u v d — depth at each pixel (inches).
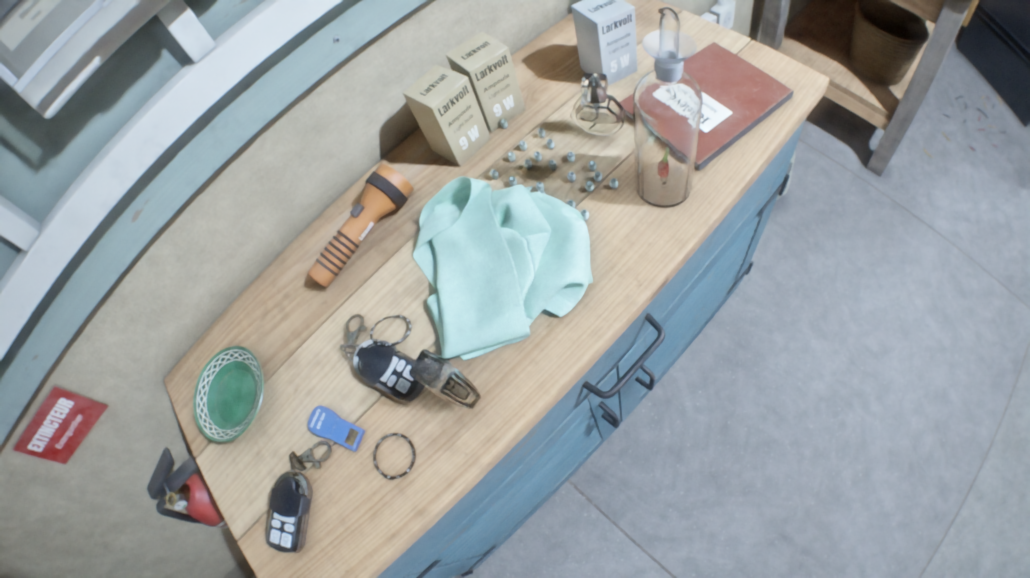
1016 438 34.64
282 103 19.77
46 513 19.78
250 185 21.80
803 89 23.75
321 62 19.94
